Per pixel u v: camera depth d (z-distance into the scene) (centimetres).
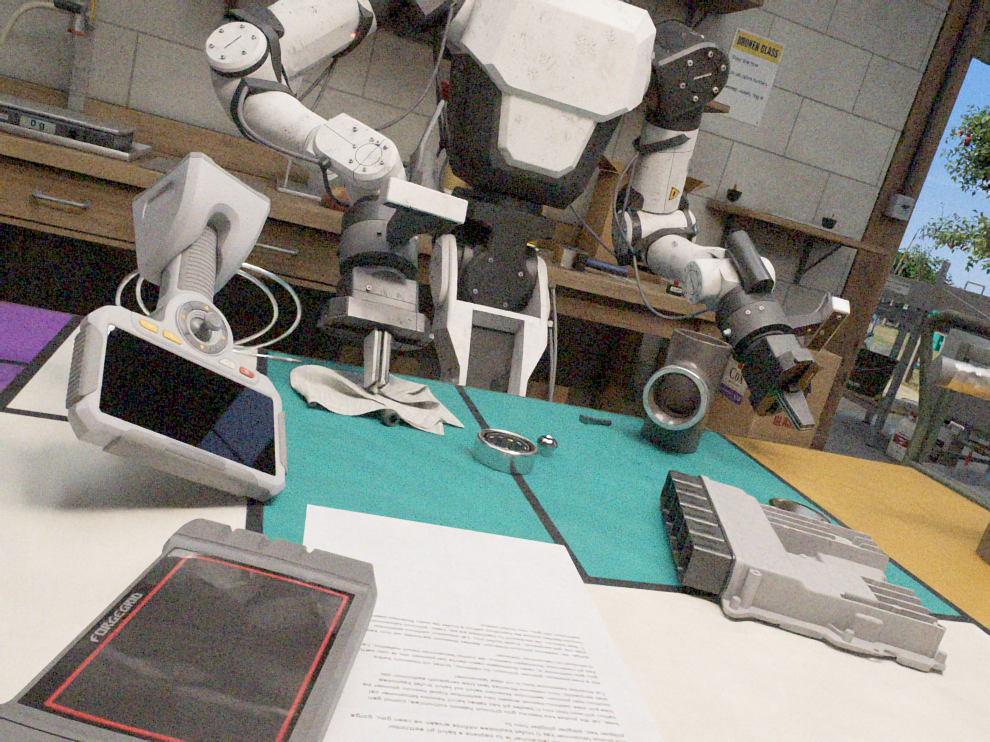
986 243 802.6
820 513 90.2
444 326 117.2
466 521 66.0
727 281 112.9
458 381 114.5
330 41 107.1
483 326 122.0
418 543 60.0
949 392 190.2
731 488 79.8
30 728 29.9
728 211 289.6
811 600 62.7
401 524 62.3
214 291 67.3
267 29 100.9
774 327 108.1
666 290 249.9
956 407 438.8
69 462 57.7
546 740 42.7
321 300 277.8
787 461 112.4
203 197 63.9
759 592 62.9
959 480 199.0
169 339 57.4
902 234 331.3
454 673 46.1
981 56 536.0
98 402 49.8
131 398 52.2
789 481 103.0
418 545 59.7
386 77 261.4
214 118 251.9
